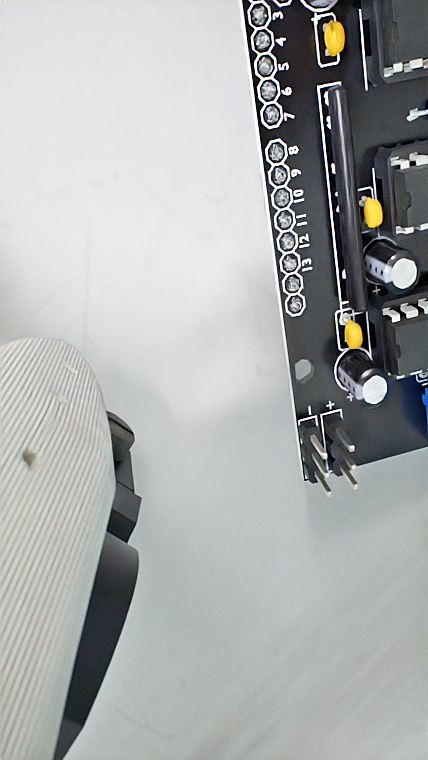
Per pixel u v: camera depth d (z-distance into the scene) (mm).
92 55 94
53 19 92
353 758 137
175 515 115
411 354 92
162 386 108
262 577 121
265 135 89
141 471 112
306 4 85
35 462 50
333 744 135
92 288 102
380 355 97
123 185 99
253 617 123
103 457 55
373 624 128
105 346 105
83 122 96
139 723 125
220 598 121
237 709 128
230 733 129
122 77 95
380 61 85
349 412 102
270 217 92
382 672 132
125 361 106
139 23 94
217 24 95
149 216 101
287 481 117
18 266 99
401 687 134
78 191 98
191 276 104
